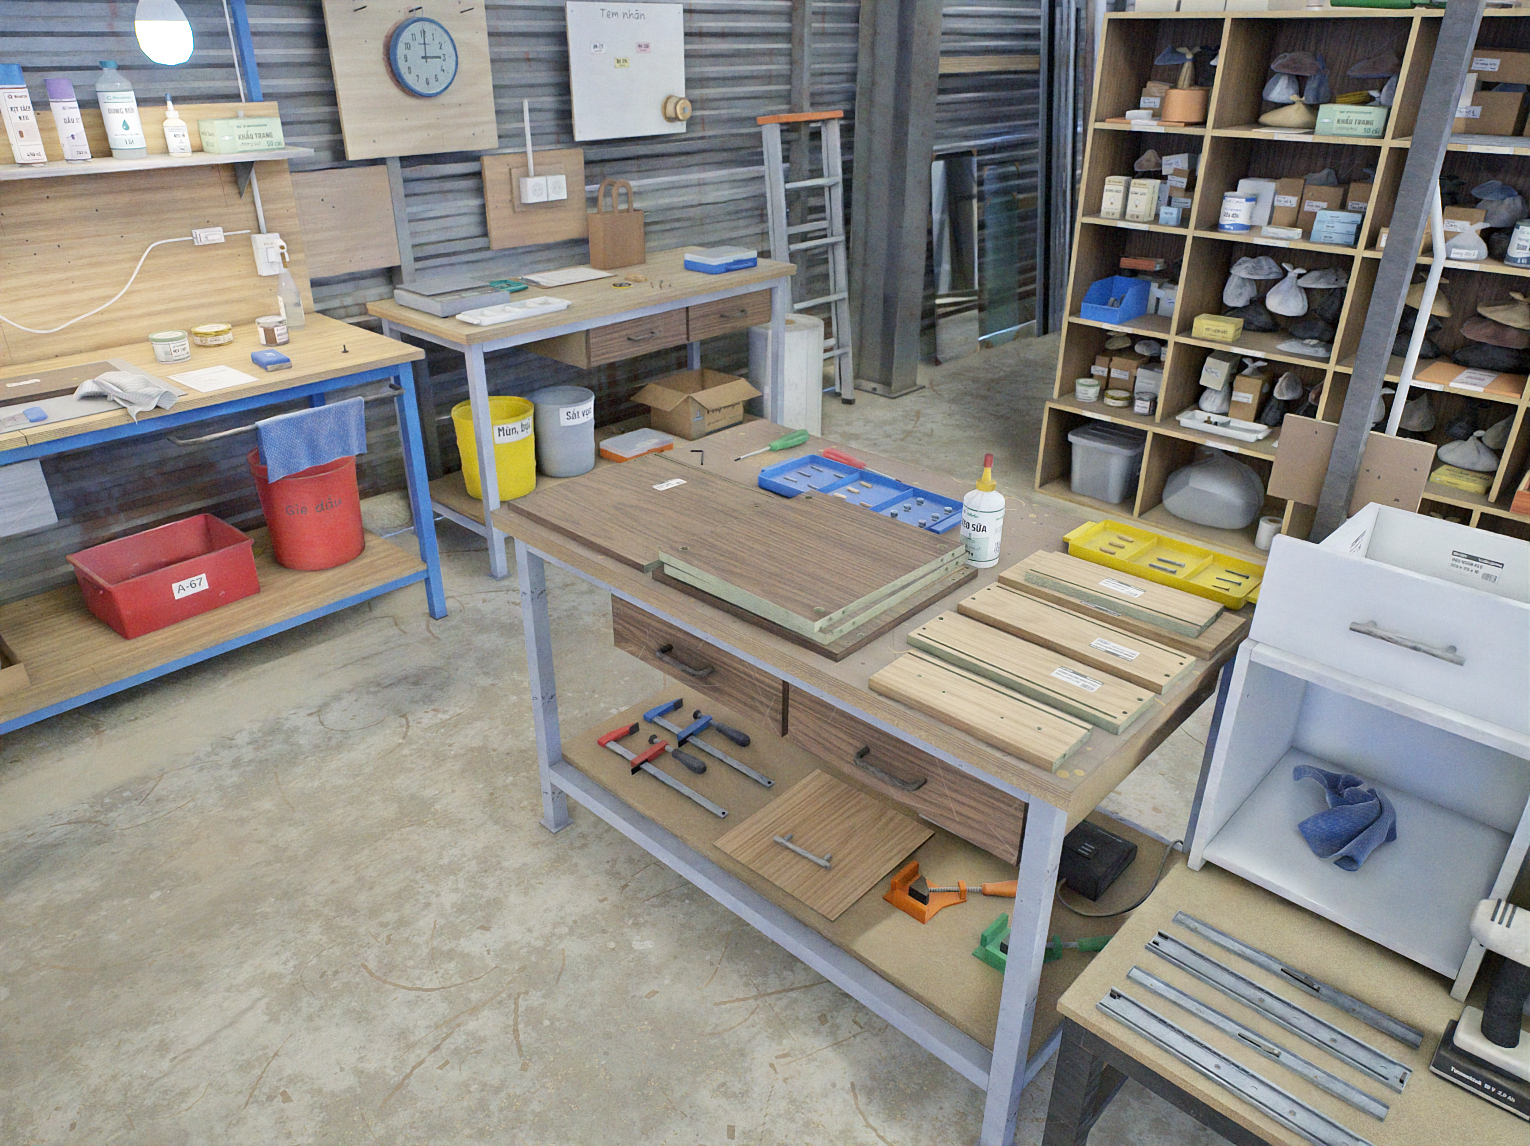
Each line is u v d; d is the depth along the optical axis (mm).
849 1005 2061
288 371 2847
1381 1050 1441
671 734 2514
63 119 2709
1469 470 3540
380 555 3362
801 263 5152
